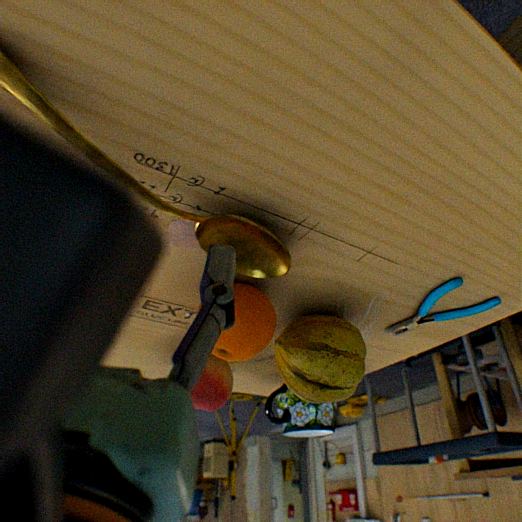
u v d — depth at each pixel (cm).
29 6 14.1
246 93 18.1
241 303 29.8
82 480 7.1
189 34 15.5
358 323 41.6
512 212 25.8
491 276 33.5
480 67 16.8
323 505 433.5
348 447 430.2
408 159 21.8
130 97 18.1
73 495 6.9
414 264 31.5
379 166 22.2
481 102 18.4
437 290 34.6
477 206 25.3
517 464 221.9
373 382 338.2
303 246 29.1
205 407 43.5
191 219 22.8
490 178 23.0
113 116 18.9
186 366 11.7
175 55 16.3
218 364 44.5
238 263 28.4
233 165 22.1
